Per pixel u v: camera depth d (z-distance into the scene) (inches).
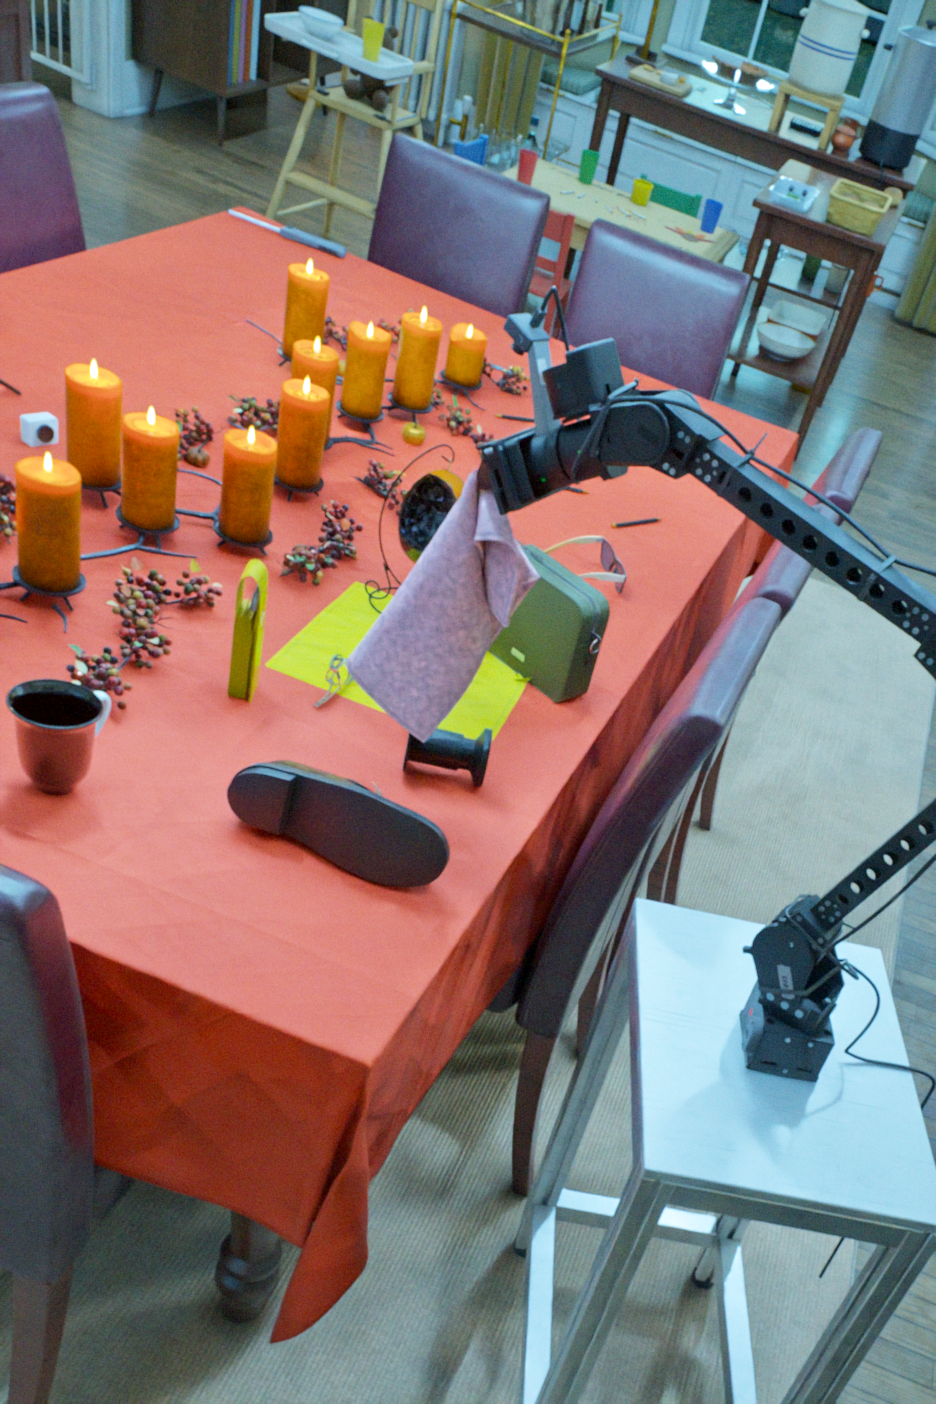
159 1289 80.54
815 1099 63.31
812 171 220.94
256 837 65.94
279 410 100.00
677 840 116.17
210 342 109.89
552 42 226.39
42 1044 51.87
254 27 256.36
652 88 232.11
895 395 255.31
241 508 83.84
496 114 289.43
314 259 131.16
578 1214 85.76
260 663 77.57
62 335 103.07
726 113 233.18
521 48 282.80
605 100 235.65
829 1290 93.05
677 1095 61.15
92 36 243.16
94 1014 59.59
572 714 82.31
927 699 165.24
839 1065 65.55
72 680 71.67
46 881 60.04
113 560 81.66
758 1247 94.19
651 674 93.88
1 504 82.96
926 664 52.02
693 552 104.85
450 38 225.75
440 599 62.49
